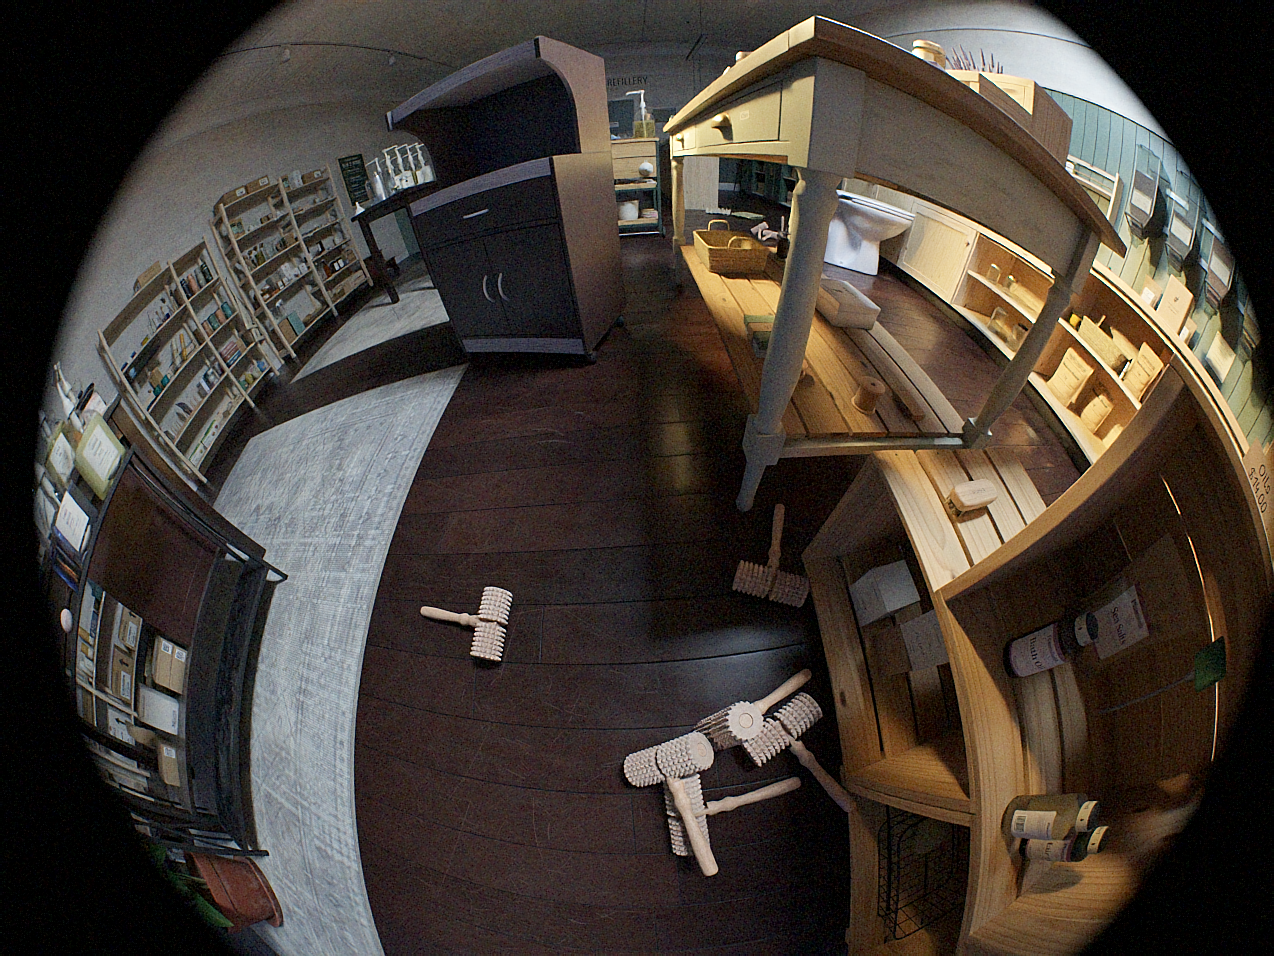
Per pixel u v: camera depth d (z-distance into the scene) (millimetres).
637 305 1433
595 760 492
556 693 565
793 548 720
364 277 2733
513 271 868
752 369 726
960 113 97
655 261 1848
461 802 419
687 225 2569
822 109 158
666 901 318
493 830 393
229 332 1172
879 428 613
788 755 478
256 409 1482
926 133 151
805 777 449
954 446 615
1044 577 255
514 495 833
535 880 335
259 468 1017
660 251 1994
